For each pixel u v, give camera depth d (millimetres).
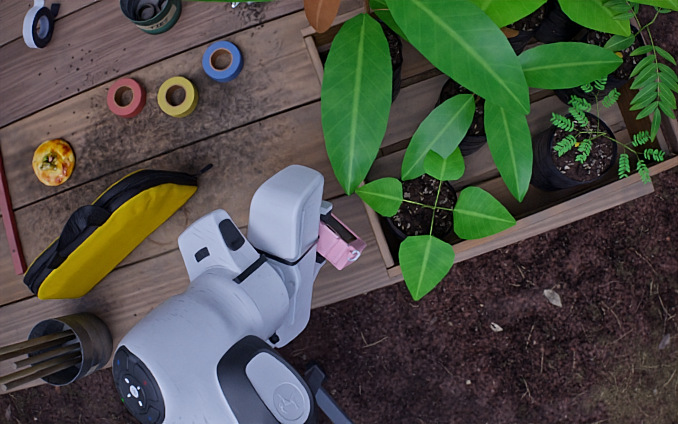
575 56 608
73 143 983
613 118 914
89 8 999
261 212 607
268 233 612
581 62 608
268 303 565
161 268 960
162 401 455
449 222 743
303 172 634
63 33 999
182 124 974
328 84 561
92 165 978
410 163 663
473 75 509
